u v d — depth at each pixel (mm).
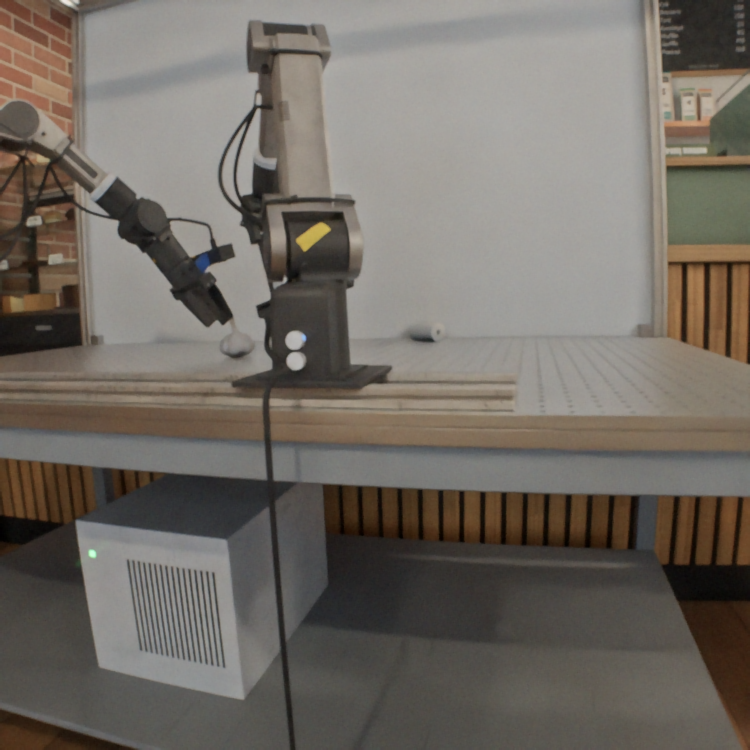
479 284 1371
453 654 945
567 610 1059
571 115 1267
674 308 1385
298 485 1061
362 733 762
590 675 858
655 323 1250
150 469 616
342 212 595
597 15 1220
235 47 1452
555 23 1247
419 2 1318
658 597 1074
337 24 1376
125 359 1145
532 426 495
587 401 542
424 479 537
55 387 640
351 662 934
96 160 1602
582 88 1252
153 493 1008
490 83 1303
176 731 763
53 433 647
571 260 1309
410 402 534
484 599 1124
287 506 1011
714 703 762
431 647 969
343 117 1403
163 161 1545
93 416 617
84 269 1621
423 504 1595
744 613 1379
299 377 560
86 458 638
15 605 1103
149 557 845
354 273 594
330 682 881
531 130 1294
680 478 478
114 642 890
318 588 1155
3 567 1275
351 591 1182
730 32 3142
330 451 558
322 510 1182
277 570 519
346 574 1259
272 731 768
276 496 985
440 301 1400
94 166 901
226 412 570
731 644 1257
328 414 542
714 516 1421
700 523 1431
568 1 1232
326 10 1378
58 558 1335
